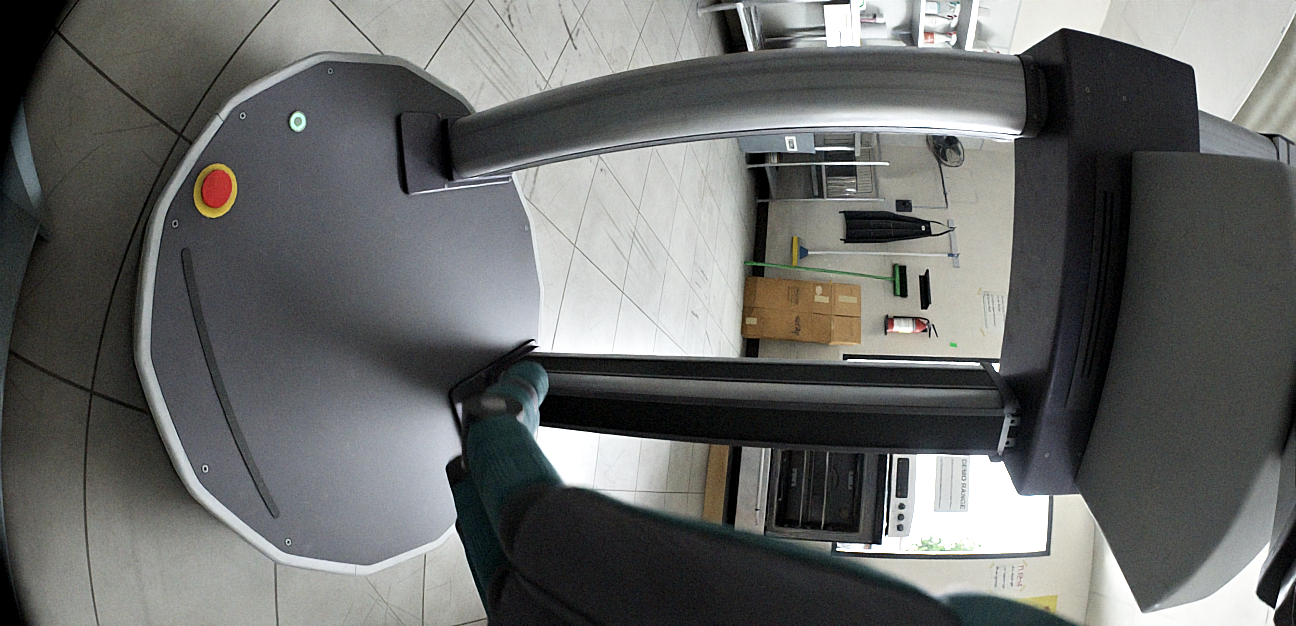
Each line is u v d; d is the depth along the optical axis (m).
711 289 2.610
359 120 0.345
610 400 0.544
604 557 0.054
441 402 0.512
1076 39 0.246
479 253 0.568
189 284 0.191
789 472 3.101
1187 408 0.216
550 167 1.089
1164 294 0.248
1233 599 0.958
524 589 0.063
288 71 0.242
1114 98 0.254
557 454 1.185
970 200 3.500
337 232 0.348
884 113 0.361
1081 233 0.310
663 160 1.832
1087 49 0.246
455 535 0.801
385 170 0.396
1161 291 0.252
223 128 0.193
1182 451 0.217
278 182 0.268
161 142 0.204
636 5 1.437
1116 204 0.288
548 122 0.432
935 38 2.398
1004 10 2.158
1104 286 0.317
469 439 0.081
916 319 3.238
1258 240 0.133
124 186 0.163
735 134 0.448
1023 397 0.425
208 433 0.213
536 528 0.057
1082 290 0.327
